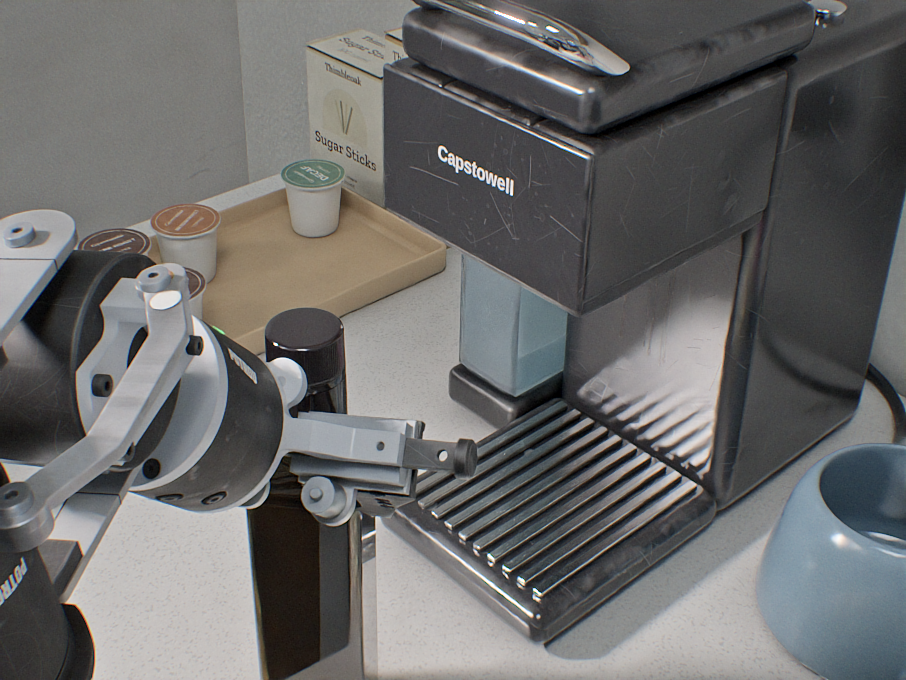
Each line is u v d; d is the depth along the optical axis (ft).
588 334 2.425
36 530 0.849
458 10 1.686
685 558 2.298
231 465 1.302
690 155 1.802
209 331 1.264
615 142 1.675
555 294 1.777
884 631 1.965
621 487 2.298
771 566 2.128
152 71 8.210
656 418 2.362
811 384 2.394
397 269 3.016
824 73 1.978
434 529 2.211
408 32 1.847
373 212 3.296
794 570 2.058
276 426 1.368
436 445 1.386
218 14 8.388
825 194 2.133
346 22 3.789
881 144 2.205
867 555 1.960
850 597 1.977
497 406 2.529
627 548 2.181
